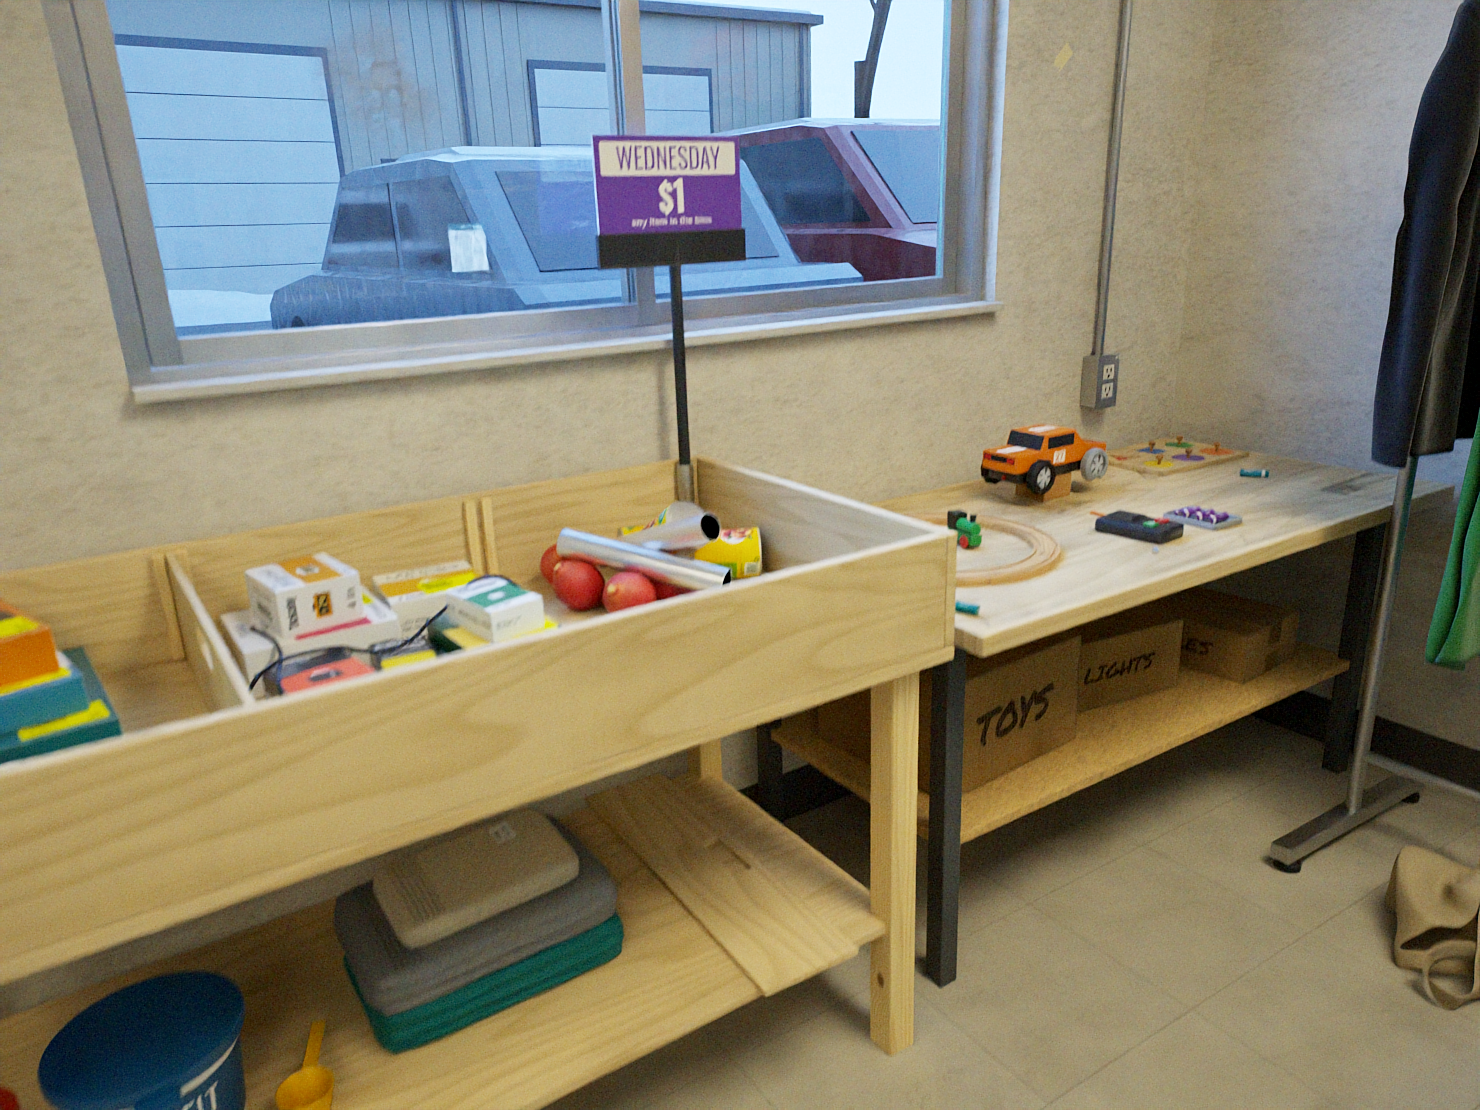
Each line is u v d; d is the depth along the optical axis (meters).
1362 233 2.073
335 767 0.930
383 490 1.516
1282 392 2.261
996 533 1.790
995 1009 1.596
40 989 1.432
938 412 2.076
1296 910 1.797
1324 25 2.062
